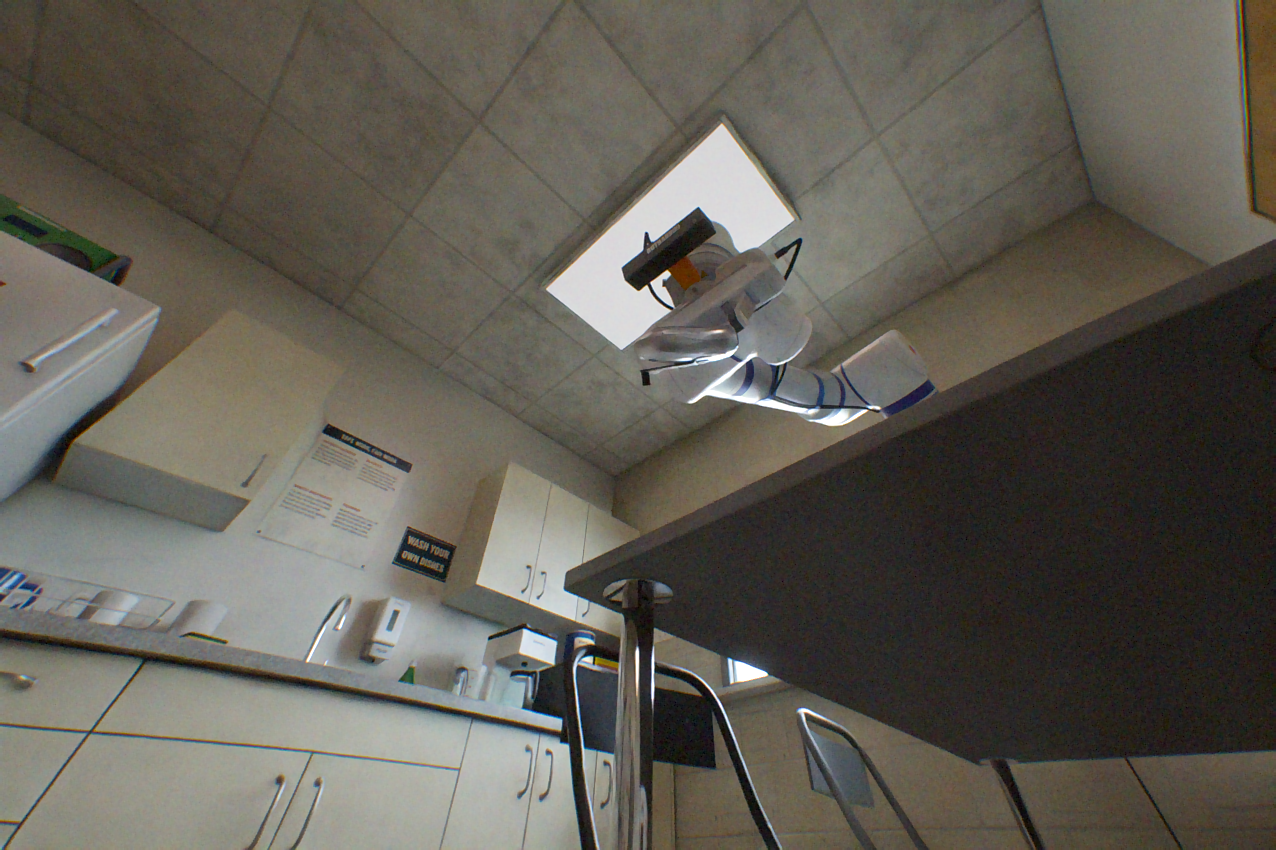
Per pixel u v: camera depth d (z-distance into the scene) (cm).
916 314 264.8
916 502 46.7
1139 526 49.2
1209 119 145.0
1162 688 84.4
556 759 182.8
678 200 223.2
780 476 46.5
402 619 212.1
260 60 194.8
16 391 118.2
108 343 134.2
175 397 173.8
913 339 257.2
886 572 57.1
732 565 56.1
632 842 43.3
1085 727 104.4
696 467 324.0
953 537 51.3
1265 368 34.1
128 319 139.8
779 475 46.7
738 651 76.5
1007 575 57.3
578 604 258.0
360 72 196.3
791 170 220.6
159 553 175.5
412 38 188.3
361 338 277.4
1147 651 72.9
